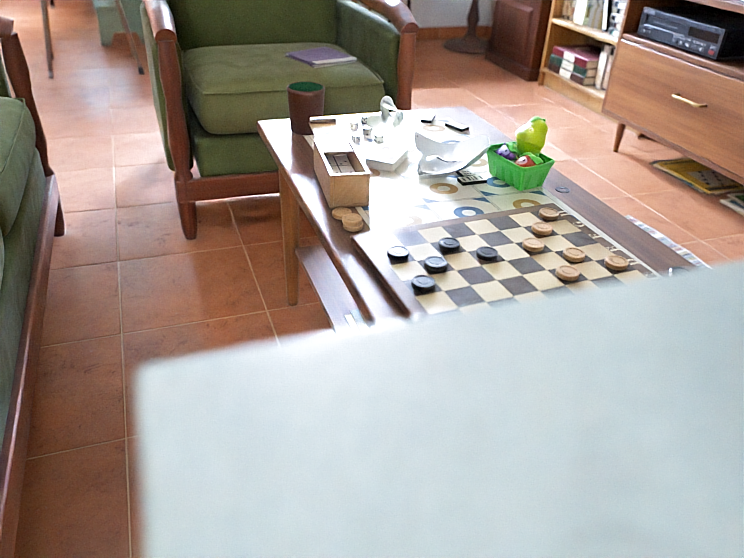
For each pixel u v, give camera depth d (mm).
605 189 2276
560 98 3189
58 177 2173
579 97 3105
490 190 1136
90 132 2536
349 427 230
